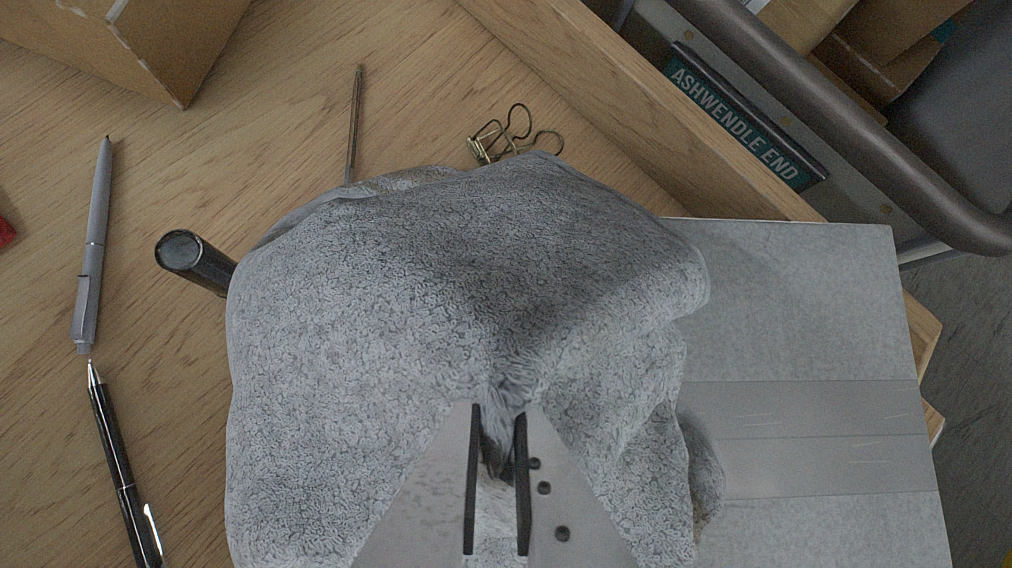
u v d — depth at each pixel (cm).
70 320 32.1
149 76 31.9
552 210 19.7
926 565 21.8
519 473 10.3
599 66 34.6
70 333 30.7
